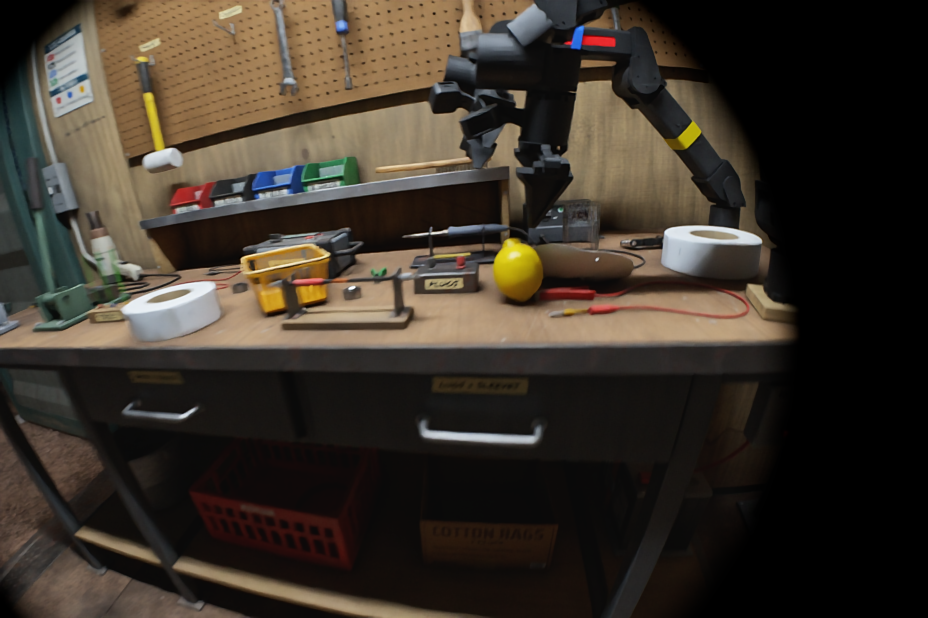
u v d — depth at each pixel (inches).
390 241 41.60
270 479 49.86
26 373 80.05
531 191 17.01
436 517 40.93
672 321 16.34
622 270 20.21
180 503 48.08
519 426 19.31
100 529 44.95
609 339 15.78
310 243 30.86
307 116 38.27
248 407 24.05
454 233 30.57
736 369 14.32
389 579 35.28
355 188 34.08
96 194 49.55
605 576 31.48
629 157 31.94
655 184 32.19
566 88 15.13
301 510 34.84
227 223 46.06
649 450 17.84
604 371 16.12
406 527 40.56
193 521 45.15
